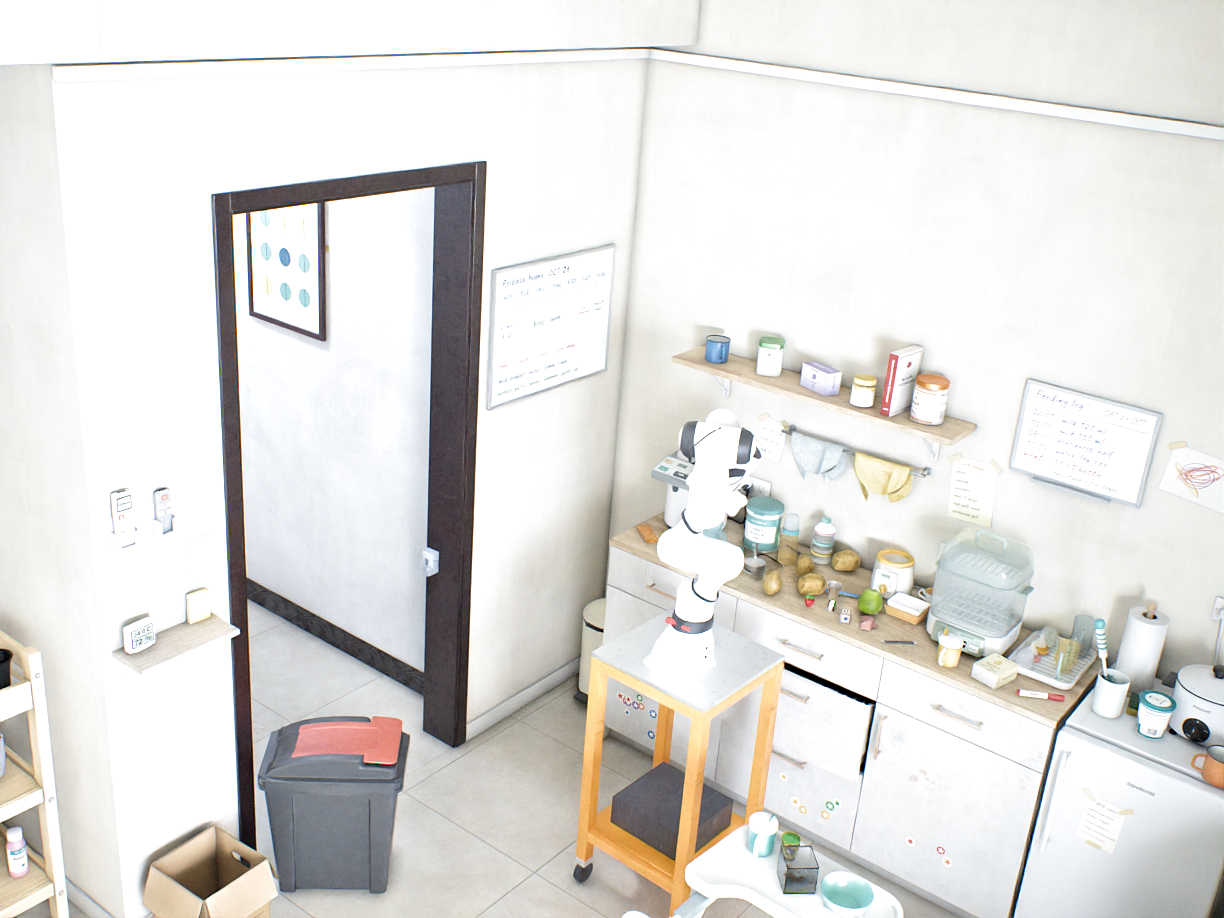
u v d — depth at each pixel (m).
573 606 5.047
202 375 3.307
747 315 4.438
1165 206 3.507
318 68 3.301
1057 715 3.612
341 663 5.137
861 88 3.967
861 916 2.920
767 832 3.060
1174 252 3.523
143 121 2.969
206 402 3.342
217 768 3.750
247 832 3.912
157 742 3.539
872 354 4.177
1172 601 3.773
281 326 4.905
